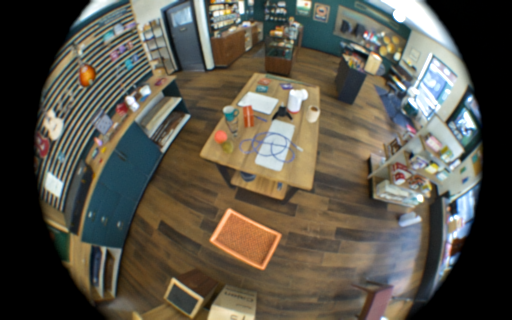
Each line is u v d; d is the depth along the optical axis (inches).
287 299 35.36
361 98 103.90
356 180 63.01
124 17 19.93
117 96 41.12
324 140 76.71
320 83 111.34
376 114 93.02
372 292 20.62
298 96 39.22
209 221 54.39
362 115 90.56
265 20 151.48
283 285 39.41
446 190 34.46
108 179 34.05
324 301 32.36
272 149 35.86
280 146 36.33
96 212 25.96
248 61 134.78
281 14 136.86
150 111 61.49
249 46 156.79
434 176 28.53
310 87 52.09
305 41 164.28
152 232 48.66
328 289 35.77
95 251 19.85
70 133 18.05
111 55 26.37
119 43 27.53
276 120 41.23
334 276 39.03
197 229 52.13
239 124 40.67
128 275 31.27
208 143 37.22
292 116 42.43
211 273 41.90
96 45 15.54
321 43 157.10
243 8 116.26
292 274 42.00
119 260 33.78
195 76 121.12
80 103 20.60
